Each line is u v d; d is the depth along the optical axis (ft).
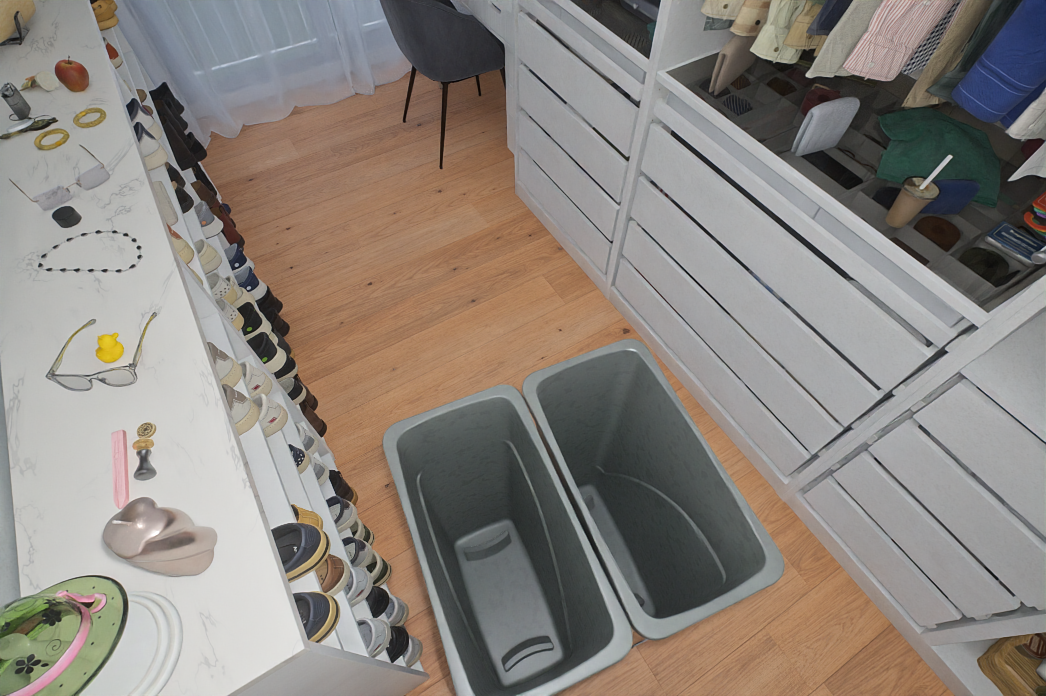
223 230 6.472
